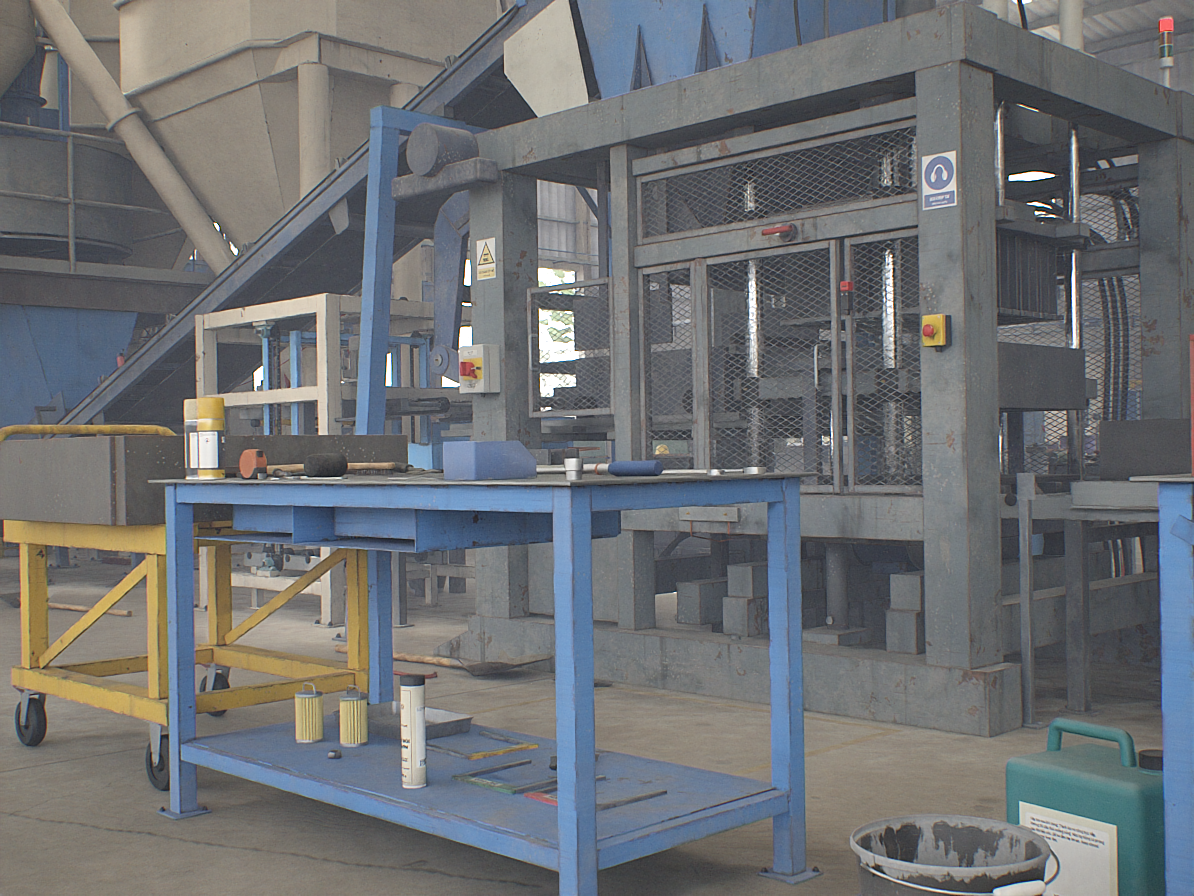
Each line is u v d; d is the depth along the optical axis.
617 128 5.334
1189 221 5.477
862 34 4.534
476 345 5.801
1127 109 5.101
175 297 11.083
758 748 4.137
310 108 9.292
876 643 6.322
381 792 2.913
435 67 10.121
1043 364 5.146
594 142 5.424
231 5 9.778
